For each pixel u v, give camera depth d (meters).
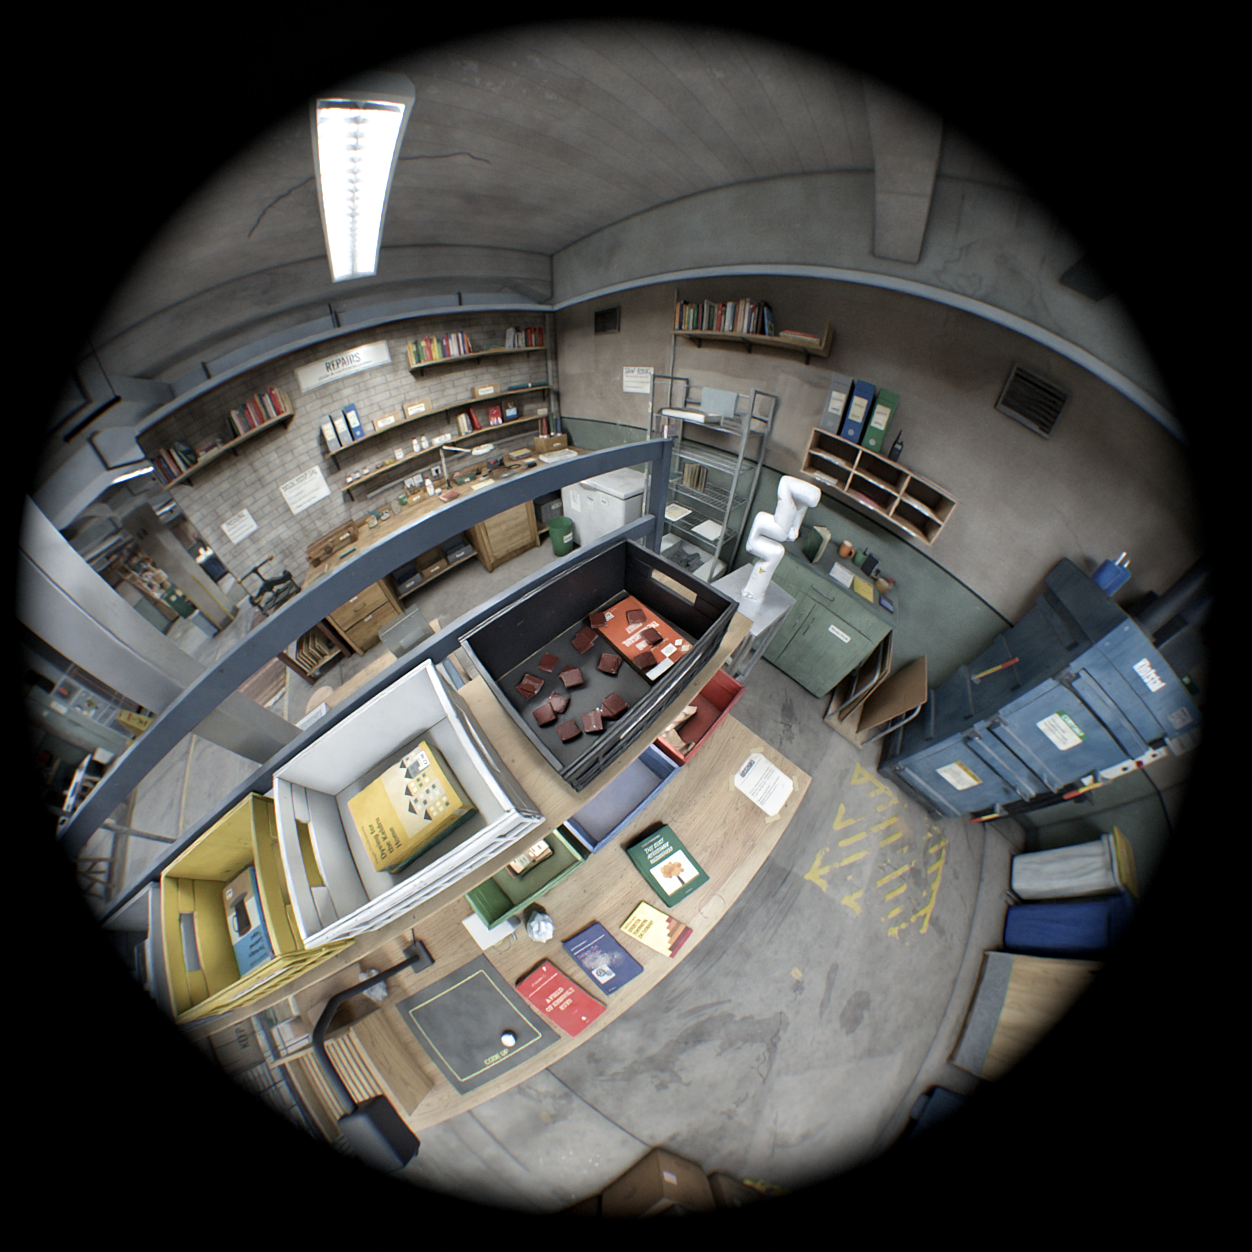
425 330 1.274
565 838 0.505
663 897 0.494
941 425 0.635
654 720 0.442
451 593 2.553
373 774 0.341
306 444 1.144
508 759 0.410
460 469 2.440
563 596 0.515
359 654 2.000
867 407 0.790
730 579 1.353
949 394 0.514
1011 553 0.567
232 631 2.046
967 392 0.434
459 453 2.300
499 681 0.496
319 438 1.207
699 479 1.905
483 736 0.393
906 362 0.592
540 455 2.621
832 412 0.944
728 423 1.423
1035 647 0.431
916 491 0.934
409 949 0.312
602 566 0.553
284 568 1.440
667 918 0.466
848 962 0.514
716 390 1.211
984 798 0.599
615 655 0.526
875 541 1.303
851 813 1.171
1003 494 0.507
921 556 1.072
